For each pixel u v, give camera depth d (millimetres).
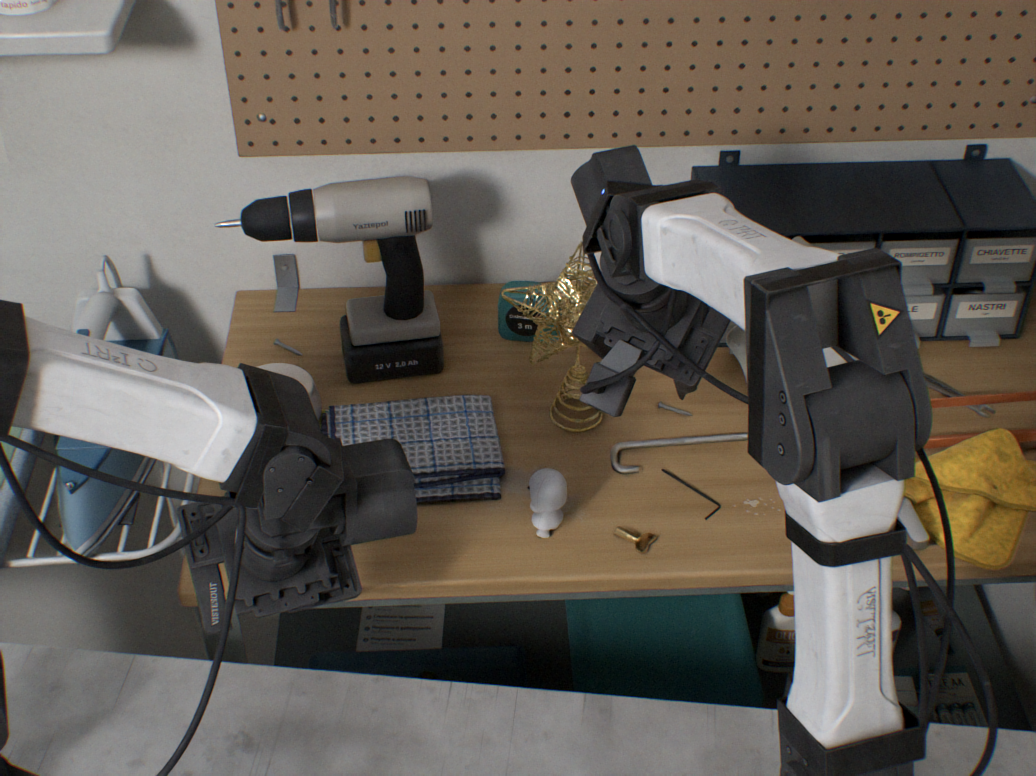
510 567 1206
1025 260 1393
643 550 1216
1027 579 1260
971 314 1435
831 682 860
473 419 1339
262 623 1903
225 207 1468
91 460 1300
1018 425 1352
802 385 782
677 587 1210
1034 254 1403
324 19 1313
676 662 1468
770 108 1397
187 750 1070
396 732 1082
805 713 892
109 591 1847
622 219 988
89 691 1114
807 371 784
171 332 1572
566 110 1388
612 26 1331
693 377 1150
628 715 1095
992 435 1256
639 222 970
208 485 1288
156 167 1433
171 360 868
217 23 1333
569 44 1341
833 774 874
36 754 1067
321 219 1280
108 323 1370
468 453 1300
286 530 931
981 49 1365
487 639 1680
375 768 1057
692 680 1450
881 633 855
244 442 865
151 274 1519
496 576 1198
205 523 954
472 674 1635
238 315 1495
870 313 797
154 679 1123
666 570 1203
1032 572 1220
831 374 805
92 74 1362
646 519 1252
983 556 1212
